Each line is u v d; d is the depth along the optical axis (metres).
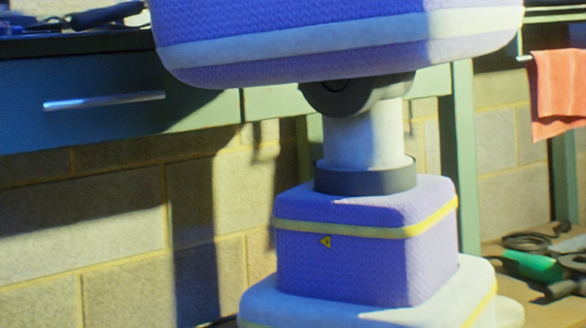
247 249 1.888
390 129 0.935
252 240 1.896
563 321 1.707
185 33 0.840
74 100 1.026
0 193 1.558
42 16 1.599
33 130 1.035
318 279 0.904
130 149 1.720
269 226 1.930
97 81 1.088
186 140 1.800
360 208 0.878
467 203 1.512
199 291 1.810
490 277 0.976
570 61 1.635
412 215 0.865
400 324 0.823
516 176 2.466
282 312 0.886
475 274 0.958
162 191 1.766
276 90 1.261
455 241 0.982
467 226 1.510
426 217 0.891
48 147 1.046
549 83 1.598
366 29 0.741
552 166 2.571
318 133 1.916
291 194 0.945
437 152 2.267
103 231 1.680
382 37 0.739
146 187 1.740
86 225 1.659
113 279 1.690
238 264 1.872
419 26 0.733
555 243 2.275
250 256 1.892
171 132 1.153
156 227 1.751
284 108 1.269
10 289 1.569
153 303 1.743
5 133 1.014
